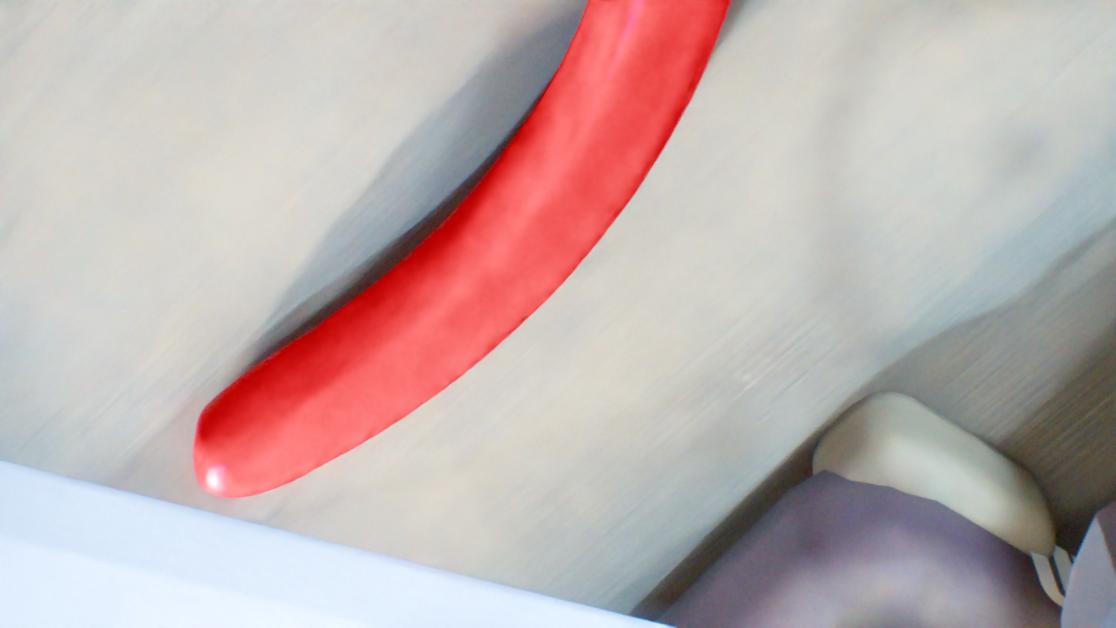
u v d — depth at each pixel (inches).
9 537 3.38
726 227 9.70
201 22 9.07
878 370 10.11
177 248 9.56
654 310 9.88
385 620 3.49
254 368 9.70
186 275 9.62
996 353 10.11
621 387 10.06
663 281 9.81
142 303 9.67
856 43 9.33
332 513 10.27
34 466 10.03
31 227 9.46
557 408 10.08
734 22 9.24
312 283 9.69
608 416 10.13
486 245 9.23
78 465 10.05
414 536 10.36
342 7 9.09
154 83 9.19
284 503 10.22
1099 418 10.32
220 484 9.68
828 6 9.24
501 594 3.66
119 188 9.40
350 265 9.66
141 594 3.37
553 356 9.95
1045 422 10.31
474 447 10.15
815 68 9.37
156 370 9.84
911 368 10.12
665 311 9.88
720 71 9.35
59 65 9.12
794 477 10.36
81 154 9.32
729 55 9.31
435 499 10.27
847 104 9.46
